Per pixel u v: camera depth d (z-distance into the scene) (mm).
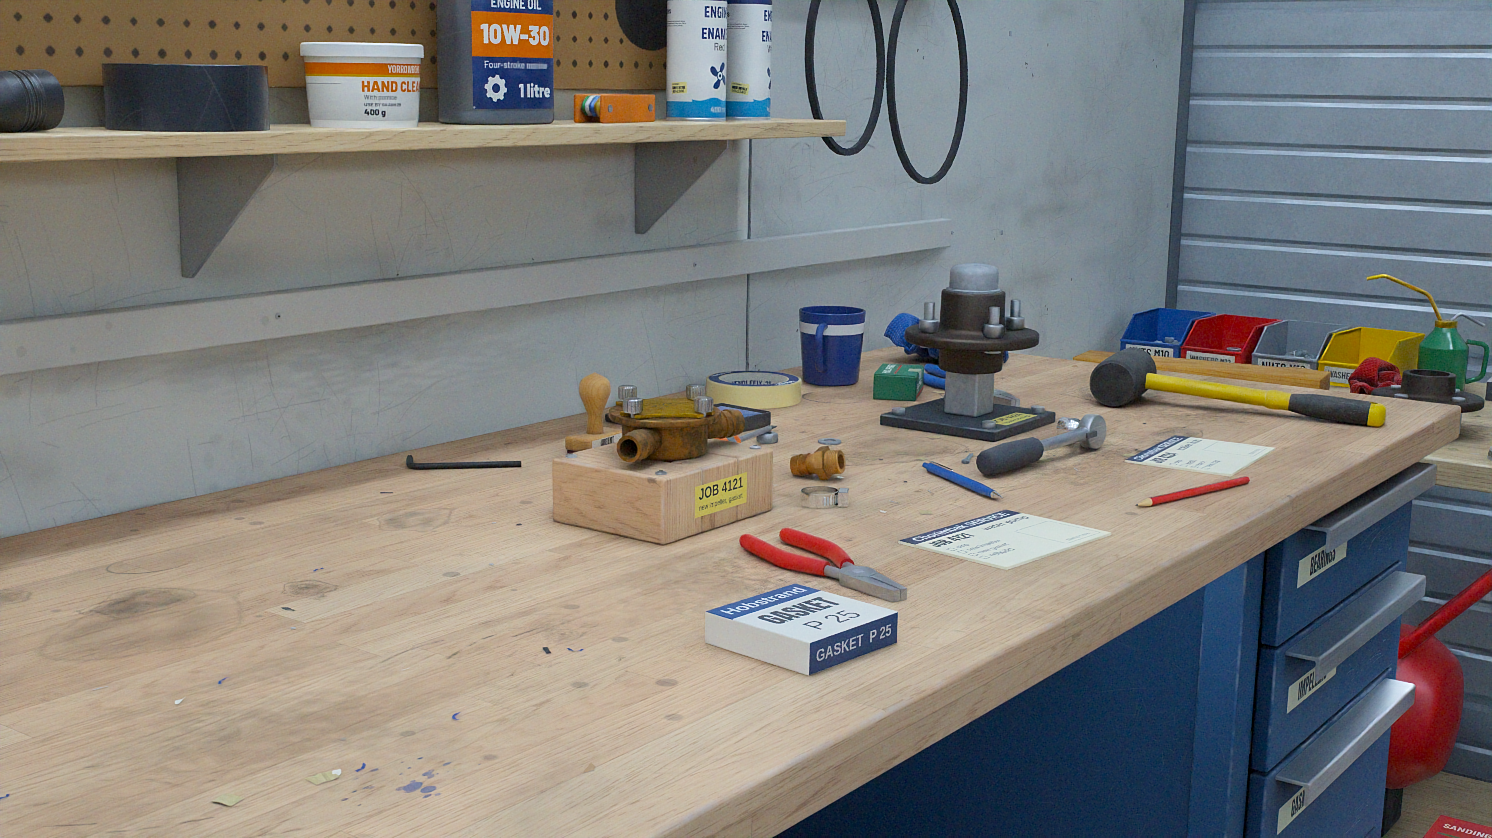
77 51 1335
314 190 1566
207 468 1511
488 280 1728
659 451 1396
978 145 2542
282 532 1374
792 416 1879
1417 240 2946
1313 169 3034
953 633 1146
